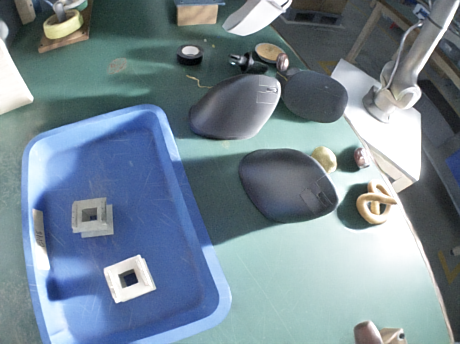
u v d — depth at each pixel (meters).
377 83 0.625
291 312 0.265
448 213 1.328
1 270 0.220
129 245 0.273
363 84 0.603
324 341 0.251
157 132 0.337
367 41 2.320
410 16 1.116
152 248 0.276
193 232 0.272
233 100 0.332
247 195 0.331
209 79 0.430
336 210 0.342
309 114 0.406
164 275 0.264
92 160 0.316
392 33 2.757
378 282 0.296
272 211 0.307
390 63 0.471
